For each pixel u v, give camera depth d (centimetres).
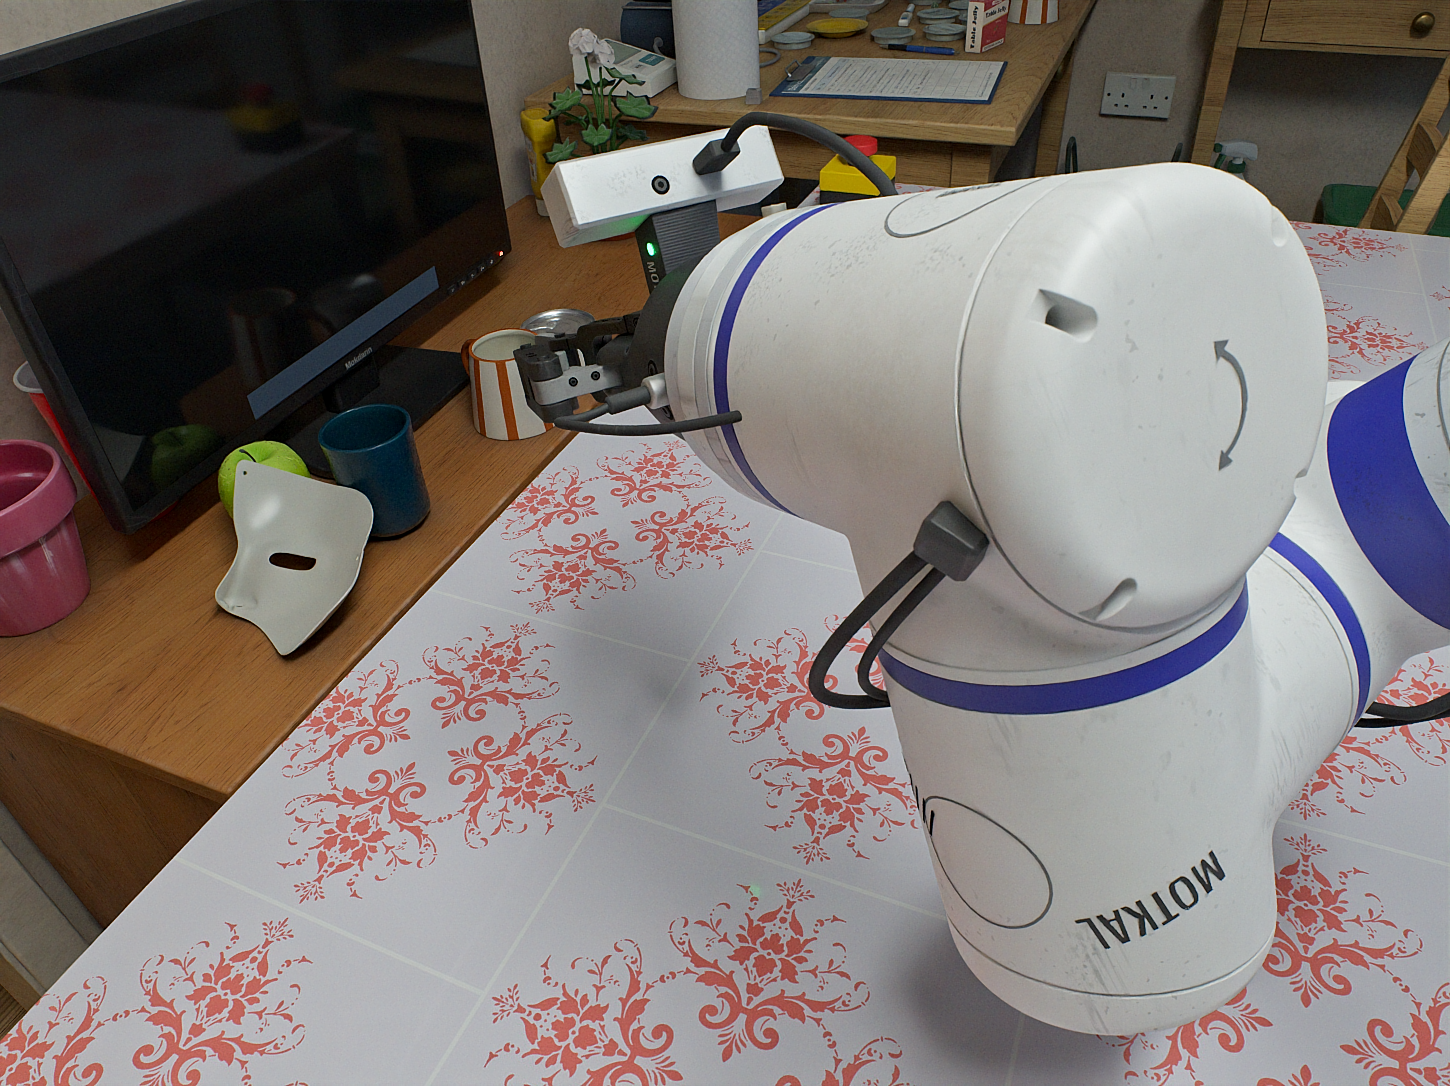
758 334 27.3
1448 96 127.9
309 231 96.0
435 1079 42.1
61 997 45.7
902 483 22.7
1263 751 26.9
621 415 83.1
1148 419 20.2
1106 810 24.9
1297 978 43.2
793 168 150.1
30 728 82.3
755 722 56.5
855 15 182.2
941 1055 41.7
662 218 38.1
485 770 54.9
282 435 104.7
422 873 50.0
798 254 27.1
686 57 146.8
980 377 19.7
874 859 49.2
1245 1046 41.1
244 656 81.1
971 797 26.6
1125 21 214.6
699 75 147.2
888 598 23.3
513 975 45.5
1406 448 28.1
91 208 75.1
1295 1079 40.0
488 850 50.9
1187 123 221.6
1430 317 88.8
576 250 142.7
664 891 48.5
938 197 24.6
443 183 113.0
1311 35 179.2
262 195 89.9
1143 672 23.5
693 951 46.0
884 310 22.7
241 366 92.0
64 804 90.9
